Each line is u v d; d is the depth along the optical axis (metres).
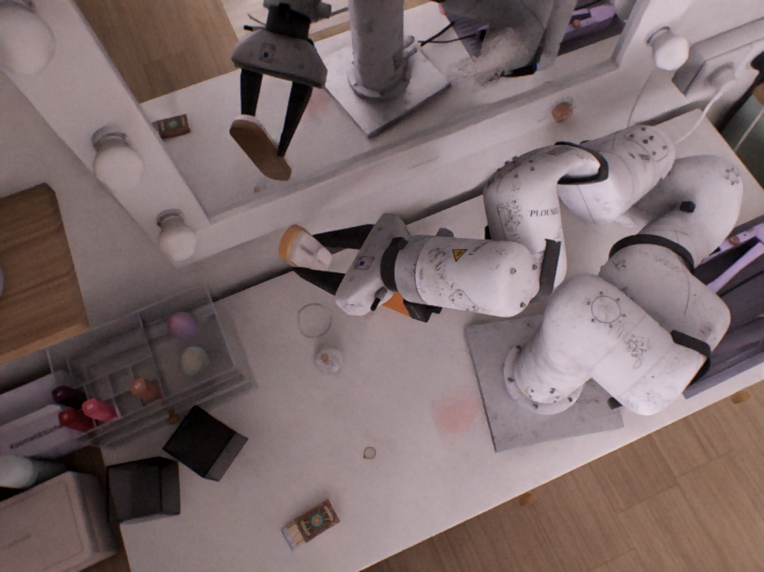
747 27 0.968
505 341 0.964
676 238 0.754
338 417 0.940
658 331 0.647
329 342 0.986
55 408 0.937
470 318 0.995
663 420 0.925
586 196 0.698
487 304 0.565
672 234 0.758
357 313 0.680
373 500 0.893
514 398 0.921
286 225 0.849
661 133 0.752
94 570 0.923
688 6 0.861
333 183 0.802
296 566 0.863
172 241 0.685
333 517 0.875
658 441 1.647
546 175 0.587
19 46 0.394
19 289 0.598
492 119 0.825
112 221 0.754
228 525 0.886
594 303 0.653
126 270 0.865
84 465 0.981
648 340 0.636
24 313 0.589
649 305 0.706
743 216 1.051
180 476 0.913
